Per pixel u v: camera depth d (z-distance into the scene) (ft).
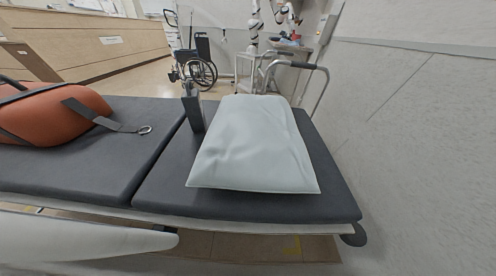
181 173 1.064
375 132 1.620
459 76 0.897
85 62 6.912
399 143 1.318
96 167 1.012
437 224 0.953
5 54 5.151
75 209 0.967
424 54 1.120
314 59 3.439
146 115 1.660
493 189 0.716
